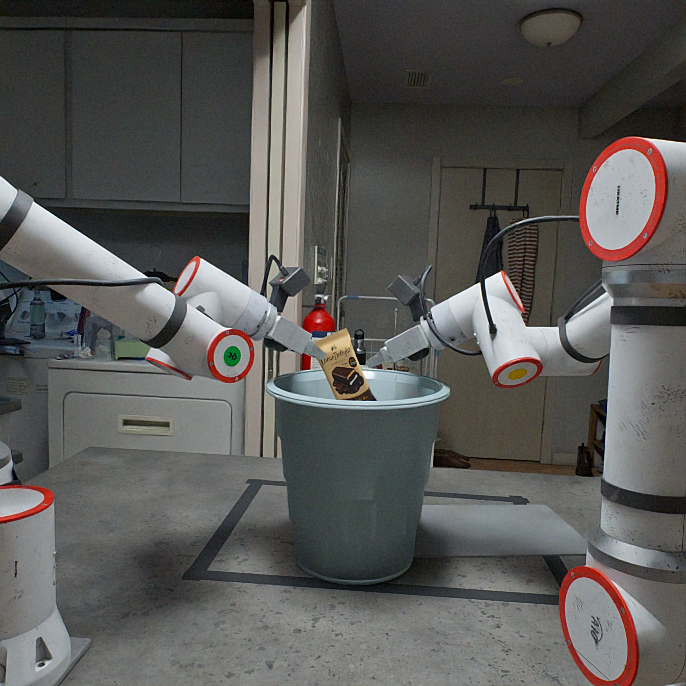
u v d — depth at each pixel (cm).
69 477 141.6
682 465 55.3
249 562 103.4
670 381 54.9
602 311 82.5
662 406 55.3
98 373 213.1
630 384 57.0
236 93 265.8
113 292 73.0
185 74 266.4
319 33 215.1
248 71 264.4
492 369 91.5
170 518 120.5
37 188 276.5
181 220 306.7
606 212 58.2
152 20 263.7
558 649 82.1
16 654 66.9
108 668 74.6
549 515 128.8
